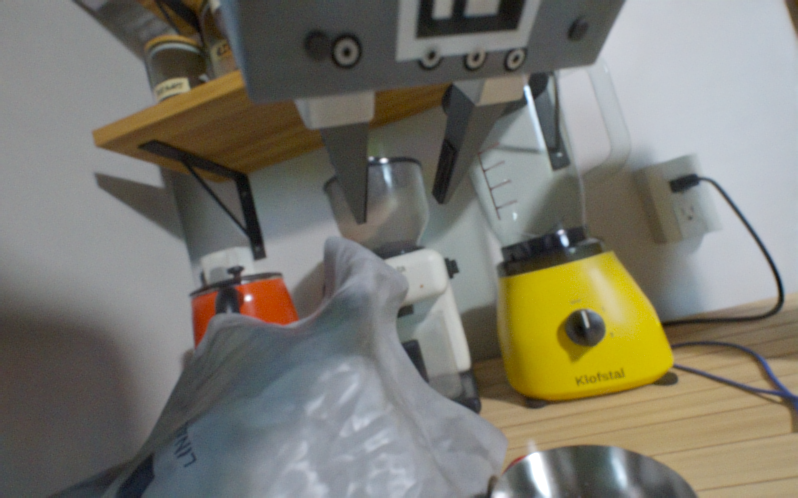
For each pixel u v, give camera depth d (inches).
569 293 14.14
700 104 21.63
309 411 7.96
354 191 5.71
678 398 12.33
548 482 7.45
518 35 4.04
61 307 17.06
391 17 3.34
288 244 26.46
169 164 22.28
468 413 12.65
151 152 19.98
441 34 3.66
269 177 26.85
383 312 12.88
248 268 26.43
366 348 9.60
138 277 21.40
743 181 21.14
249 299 16.96
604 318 13.55
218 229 27.57
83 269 18.50
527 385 14.54
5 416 14.15
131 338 19.96
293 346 8.46
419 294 15.02
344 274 11.75
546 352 13.98
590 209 22.66
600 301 13.77
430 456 8.63
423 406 12.12
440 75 4.02
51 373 15.97
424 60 3.78
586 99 22.83
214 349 9.84
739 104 21.25
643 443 10.46
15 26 18.53
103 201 20.58
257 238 26.72
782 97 20.85
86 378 17.26
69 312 17.33
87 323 17.98
